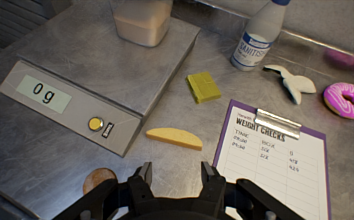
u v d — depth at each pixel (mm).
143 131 391
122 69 395
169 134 367
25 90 381
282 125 416
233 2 519
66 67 384
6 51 476
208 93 441
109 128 349
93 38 438
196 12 570
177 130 373
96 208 117
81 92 372
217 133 404
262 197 116
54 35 432
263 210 109
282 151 390
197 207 94
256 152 384
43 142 361
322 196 348
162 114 417
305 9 456
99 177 318
